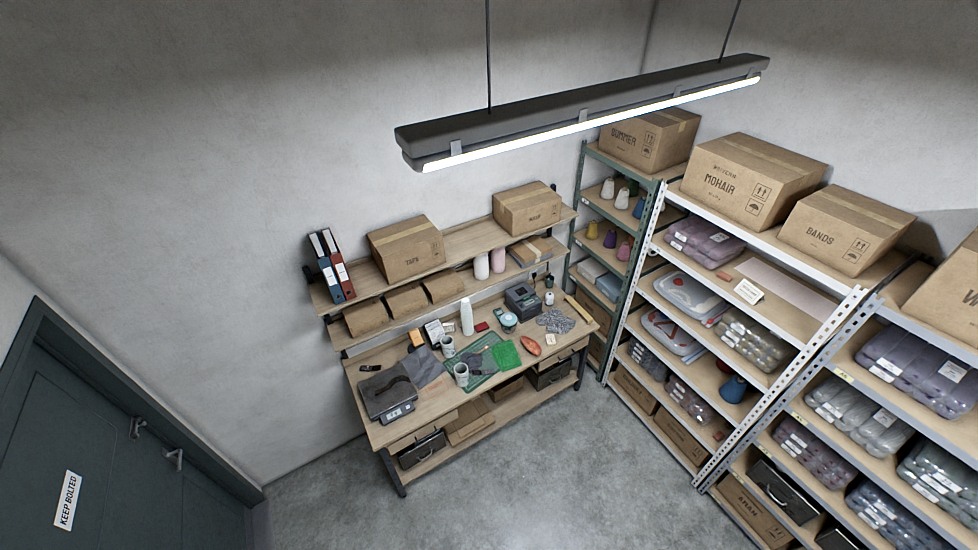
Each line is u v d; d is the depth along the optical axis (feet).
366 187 6.349
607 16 6.956
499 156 7.438
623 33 7.357
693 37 6.952
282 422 8.354
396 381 7.878
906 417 4.854
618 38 7.361
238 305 6.315
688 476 9.288
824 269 5.180
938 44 4.515
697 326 7.528
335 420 9.261
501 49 6.247
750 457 7.991
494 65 6.338
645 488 9.097
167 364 6.232
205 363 6.584
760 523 7.808
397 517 8.691
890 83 4.979
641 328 9.081
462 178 7.267
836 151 5.723
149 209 4.938
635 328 9.083
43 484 4.116
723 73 3.586
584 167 8.908
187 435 6.802
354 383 8.031
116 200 4.707
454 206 7.540
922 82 4.732
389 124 5.968
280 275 6.413
